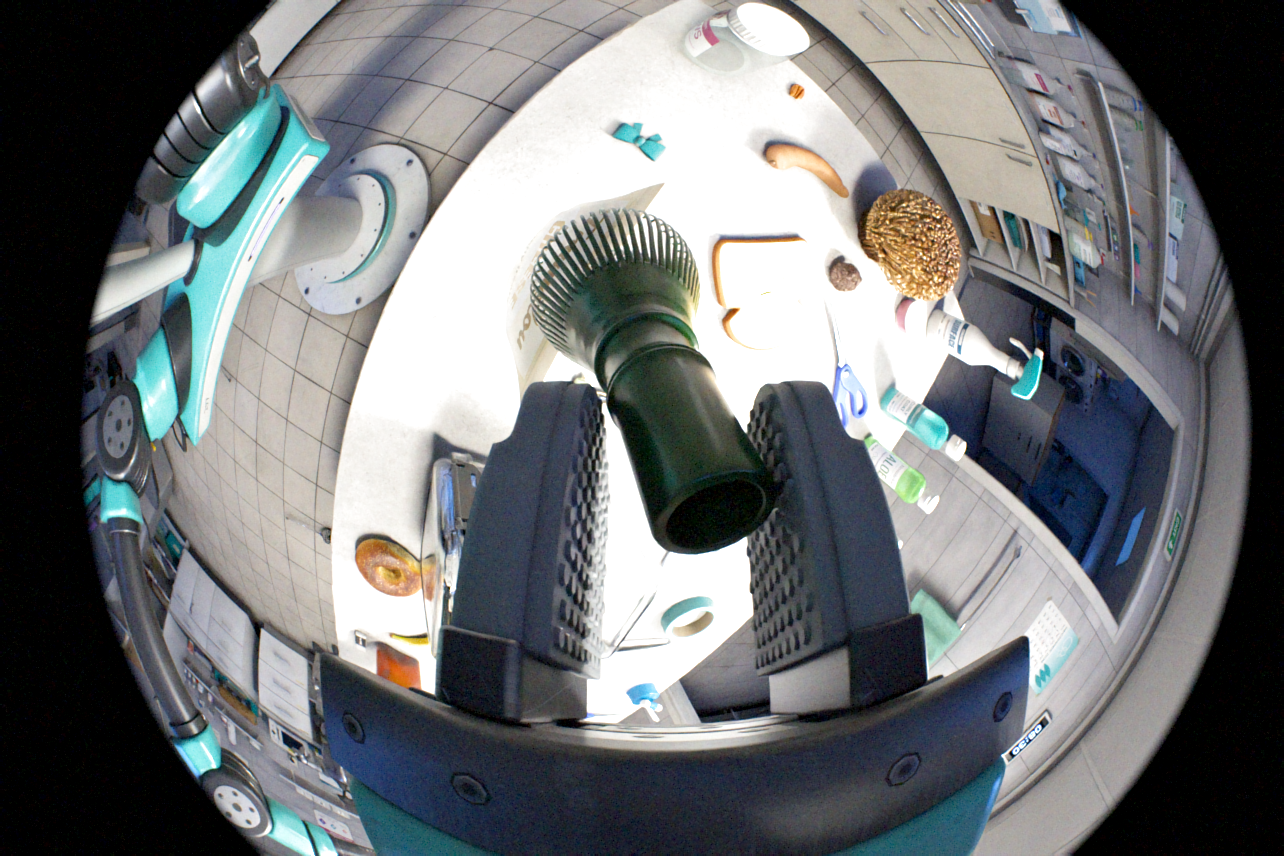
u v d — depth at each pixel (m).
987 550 1.166
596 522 0.070
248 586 0.850
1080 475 3.404
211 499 0.580
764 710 3.510
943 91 0.560
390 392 0.311
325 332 0.797
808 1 0.450
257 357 0.649
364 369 0.288
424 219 0.770
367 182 0.557
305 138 0.093
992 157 0.699
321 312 0.760
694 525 0.067
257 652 0.739
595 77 0.230
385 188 0.623
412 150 0.654
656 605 0.596
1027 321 2.374
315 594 1.134
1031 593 0.856
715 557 0.568
